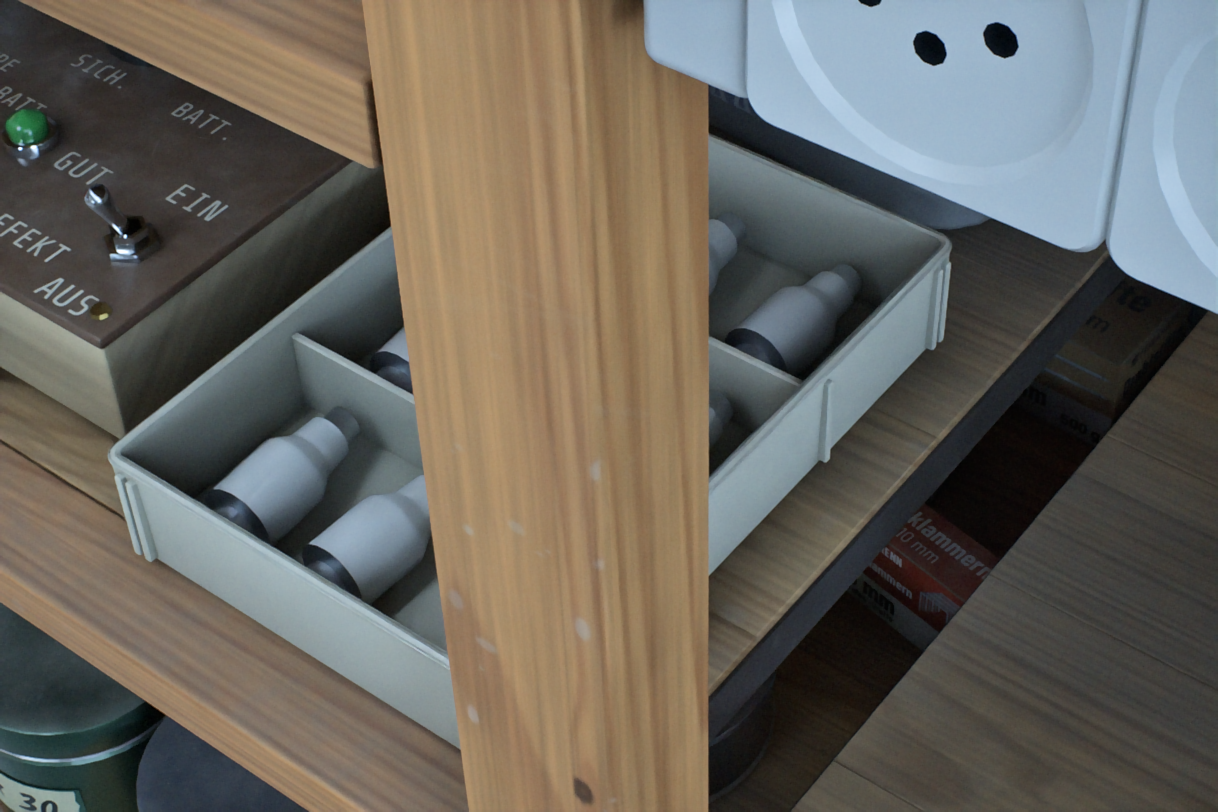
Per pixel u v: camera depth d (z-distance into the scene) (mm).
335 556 537
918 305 596
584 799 435
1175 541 607
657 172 335
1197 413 643
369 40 331
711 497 537
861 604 846
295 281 626
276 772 531
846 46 275
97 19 378
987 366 614
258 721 533
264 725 532
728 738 762
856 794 550
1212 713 564
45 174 617
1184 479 624
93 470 597
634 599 394
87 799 743
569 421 358
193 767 705
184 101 640
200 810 693
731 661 541
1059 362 887
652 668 414
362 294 608
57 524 582
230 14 356
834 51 277
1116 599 593
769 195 632
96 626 556
